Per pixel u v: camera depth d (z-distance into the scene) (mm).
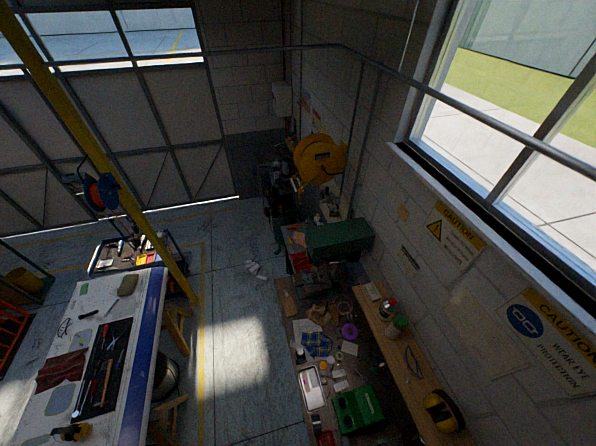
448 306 1002
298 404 2176
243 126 3301
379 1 1072
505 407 832
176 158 3493
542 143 529
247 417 2115
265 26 2600
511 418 818
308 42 2008
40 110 2719
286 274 3130
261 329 2644
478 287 848
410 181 1093
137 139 3188
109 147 3172
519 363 751
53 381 1588
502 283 760
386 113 1171
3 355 2484
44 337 2611
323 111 1973
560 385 651
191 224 3787
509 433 837
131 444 1397
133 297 2019
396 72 931
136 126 3075
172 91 2904
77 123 1295
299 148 1703
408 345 1267
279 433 2039
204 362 2423
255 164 3434
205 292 2963
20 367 2410
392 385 1519
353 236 1453
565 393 645
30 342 2576
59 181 3221
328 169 1713
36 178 3160
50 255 3391
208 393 2241
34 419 1468
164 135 3199
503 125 597
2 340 2588
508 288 744
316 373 1563
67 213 3618
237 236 3600
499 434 877
